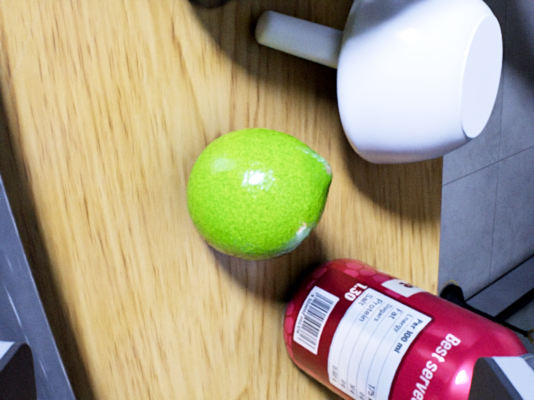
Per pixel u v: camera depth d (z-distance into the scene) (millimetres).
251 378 321
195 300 284
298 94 290
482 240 2272
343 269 307
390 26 250
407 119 260
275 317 320
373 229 350
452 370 238
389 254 365
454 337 249
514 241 2437
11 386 91
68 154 228
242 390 319
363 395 270
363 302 283
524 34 2104
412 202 366
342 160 319
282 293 318
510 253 2442
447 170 2012
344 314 284
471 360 238
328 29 265
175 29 242
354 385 274
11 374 91
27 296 209
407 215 366
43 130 220
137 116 242
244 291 301
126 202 249
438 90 251
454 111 257
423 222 378
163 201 260
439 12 249
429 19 248
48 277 236
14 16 203
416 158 284
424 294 282
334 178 319
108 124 235
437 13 248
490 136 2124
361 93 260
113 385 268
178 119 254
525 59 2147
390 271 370
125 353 268
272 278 311
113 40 227
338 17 292
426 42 247
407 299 277
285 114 288
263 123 281
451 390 236
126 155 244
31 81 212
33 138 218
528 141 2303
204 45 252
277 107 284
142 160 249
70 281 243
